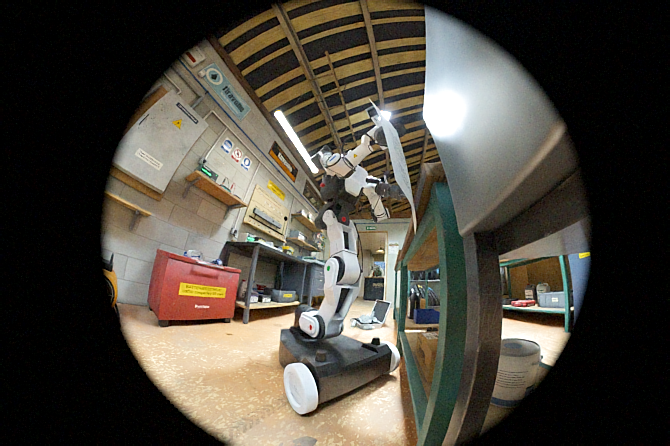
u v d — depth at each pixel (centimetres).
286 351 60.9
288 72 155.8
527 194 6.9
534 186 6.1
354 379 48.5
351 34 123.8
